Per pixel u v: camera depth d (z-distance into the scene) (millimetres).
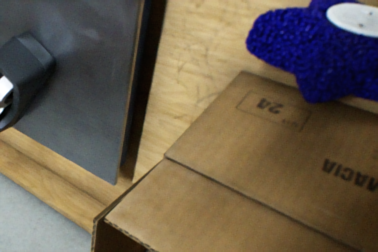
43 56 446
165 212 238
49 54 452
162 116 460
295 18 246
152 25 397
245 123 302
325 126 294
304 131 292
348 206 240
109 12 360
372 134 285
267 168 267
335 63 216
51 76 477
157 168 271
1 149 784
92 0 366
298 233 227
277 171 265
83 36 401
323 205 242
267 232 227
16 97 475
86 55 414
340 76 224
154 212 238
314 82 228
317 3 263
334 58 216
